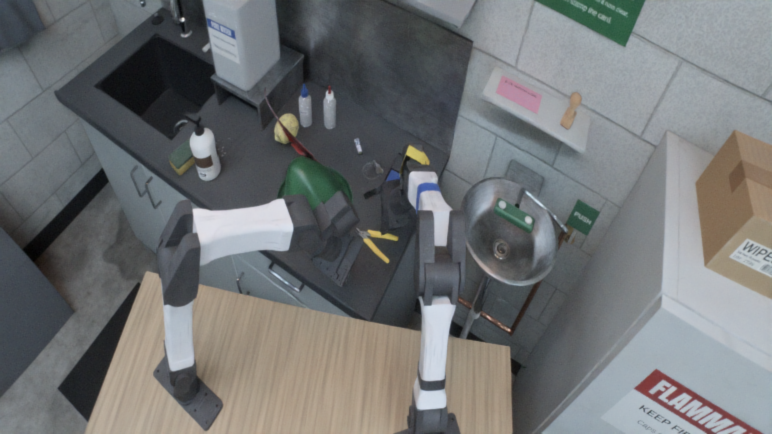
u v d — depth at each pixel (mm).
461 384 1044
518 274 1216
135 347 1003
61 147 2050
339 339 1076
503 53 1161
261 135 1434
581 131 1088
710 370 768
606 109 1089
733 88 887
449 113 1363
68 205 2194
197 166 1278
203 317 1066
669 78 953
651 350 824
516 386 1923
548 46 1080
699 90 929
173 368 827
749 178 738
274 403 978
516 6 1064
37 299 1758
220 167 1338
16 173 1873
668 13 877
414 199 913
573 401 1072
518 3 1056
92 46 2033
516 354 1954
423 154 1029
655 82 977
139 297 1072
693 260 807
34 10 1661
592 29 986
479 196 1281
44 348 1869
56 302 1860
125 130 1398
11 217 1915
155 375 965
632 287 924
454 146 1449
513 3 1063
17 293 1661
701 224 854
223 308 1085
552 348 1504
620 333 903
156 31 1705
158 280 1104
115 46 1637
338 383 1019
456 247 761
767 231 696
